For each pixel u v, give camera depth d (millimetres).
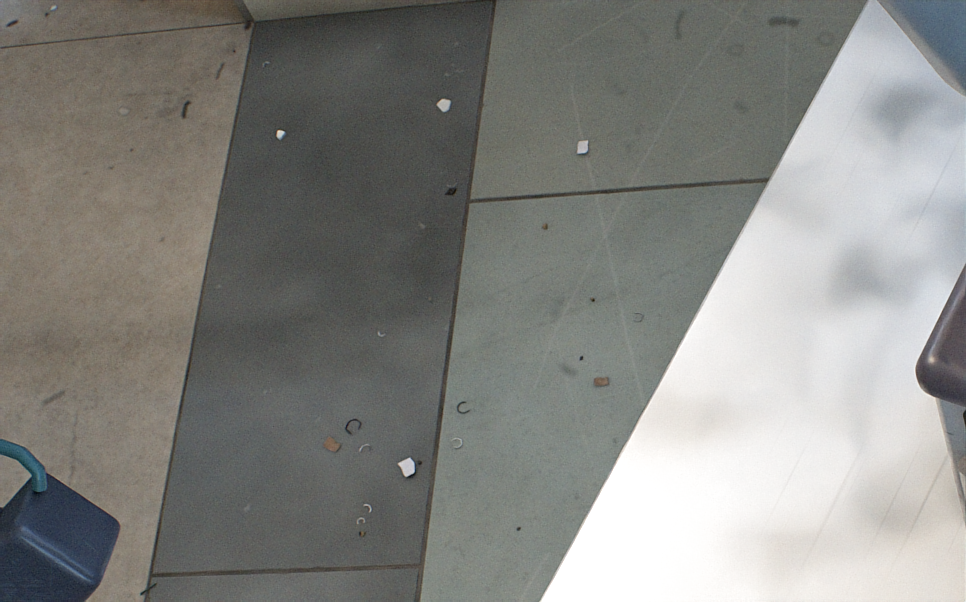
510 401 1824
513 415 1817
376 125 1987
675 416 947
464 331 1865
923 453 918
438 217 1926
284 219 1955
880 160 990
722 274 976
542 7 2018
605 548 923
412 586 1759
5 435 1899
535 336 1850
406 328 1877
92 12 2119
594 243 1884
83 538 499
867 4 1033
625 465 940
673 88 1947
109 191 2008
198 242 1961
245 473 1837
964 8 504
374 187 1954
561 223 1899
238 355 1895
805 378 944
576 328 1846
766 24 1963
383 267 1911
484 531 1771
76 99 2069
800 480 922
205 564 1802
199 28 2083
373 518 1794
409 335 1873
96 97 2065
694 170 1901
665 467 936
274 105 2020
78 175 2024
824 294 962
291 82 2030
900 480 914
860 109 1005
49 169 2034
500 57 1999
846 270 966
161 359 1907
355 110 2000
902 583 892
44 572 492
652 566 915
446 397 1837
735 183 1889
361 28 2045
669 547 918
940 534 899
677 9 1989
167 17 2097
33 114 2070
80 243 1985
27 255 1990
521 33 2008
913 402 930
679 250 1865
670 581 910
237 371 1887
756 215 988
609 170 1917
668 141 1921
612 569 917
